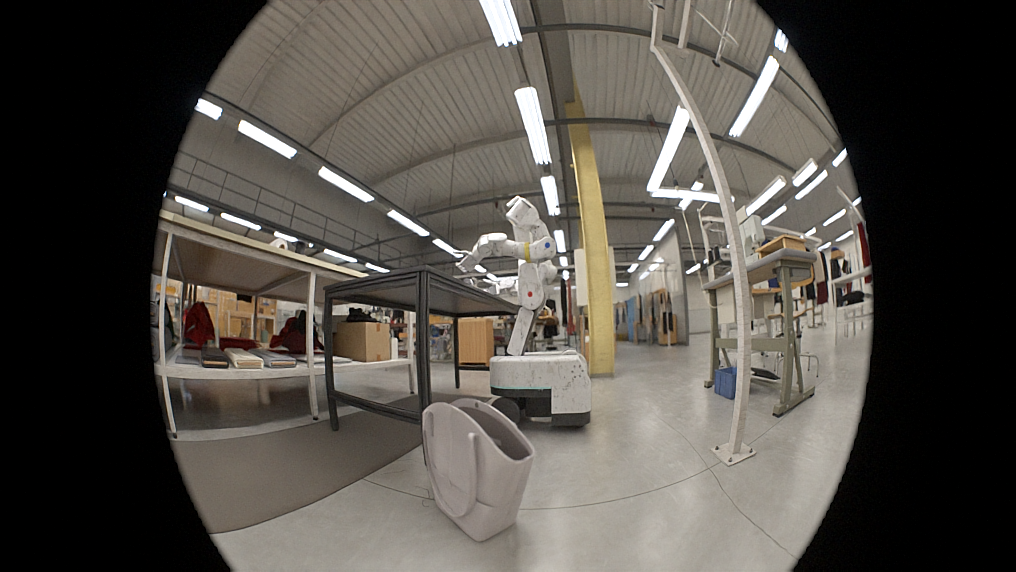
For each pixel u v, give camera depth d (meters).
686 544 0.313
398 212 5.082
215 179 2.222
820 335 1.540
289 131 4.566
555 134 7.225
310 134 5.262
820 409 0.317
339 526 0.400
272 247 0.845
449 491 0.582
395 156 8.165
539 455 1.035
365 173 8.665
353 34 2.650
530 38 3.964
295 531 0.278
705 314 11.577
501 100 6.174
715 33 1.799
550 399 1.431
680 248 5.864
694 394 1.515
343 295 1.075
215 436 0.327
